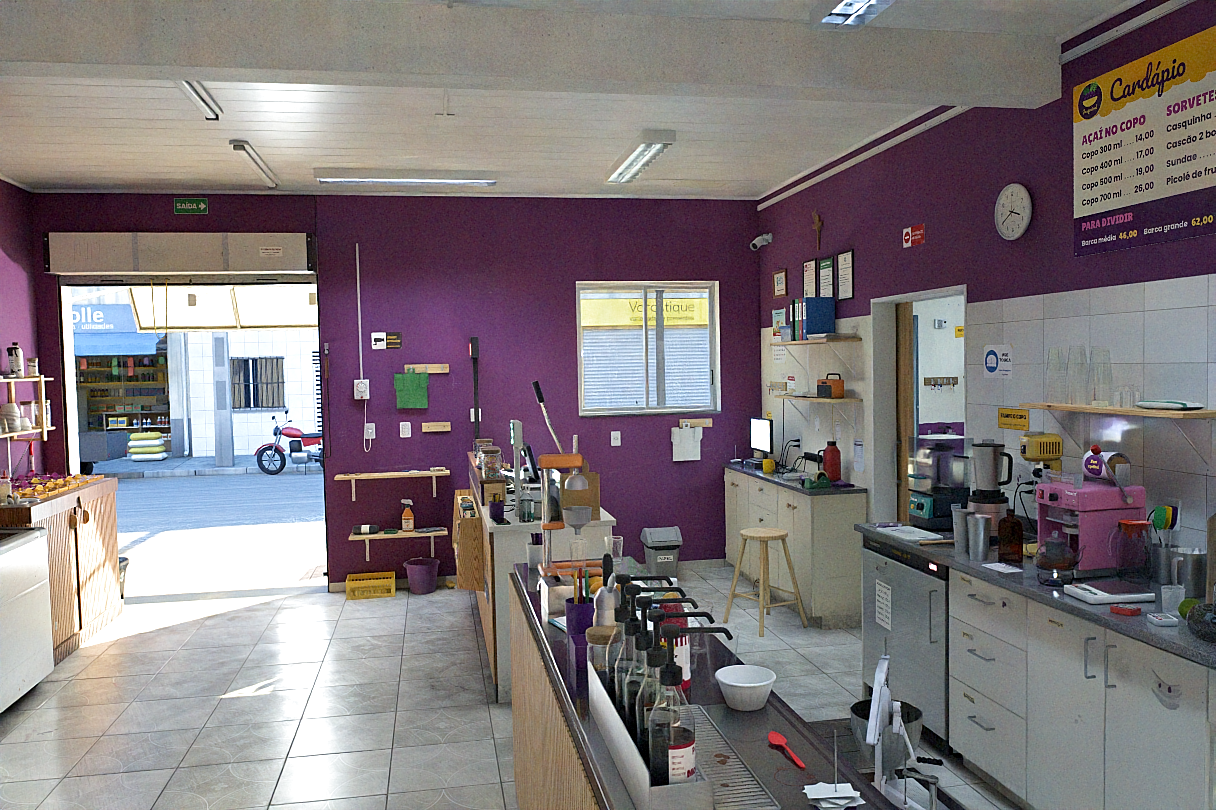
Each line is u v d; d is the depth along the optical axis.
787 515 6.238
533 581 3.328
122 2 3.281
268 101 4.678
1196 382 3.318
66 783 3.890
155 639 5.996
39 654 4.986
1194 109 3.284
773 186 7.277
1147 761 2.773
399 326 7.198
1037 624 3.274
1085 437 3.900
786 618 6.181
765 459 6.865
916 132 5.151
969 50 3.892
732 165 6.460
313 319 8.966
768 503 6.589
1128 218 3.616
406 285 7.194
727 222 7.651
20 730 4.485
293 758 4.108
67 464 6.800
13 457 6.277
